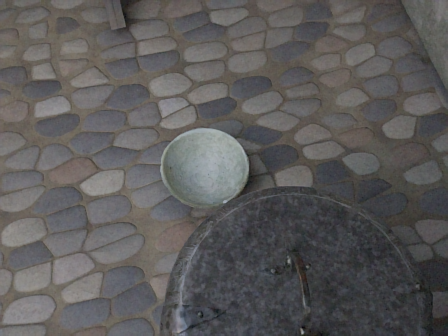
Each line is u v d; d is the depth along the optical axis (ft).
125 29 4.357
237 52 4.268
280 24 4.372
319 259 2.839
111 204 3.772
